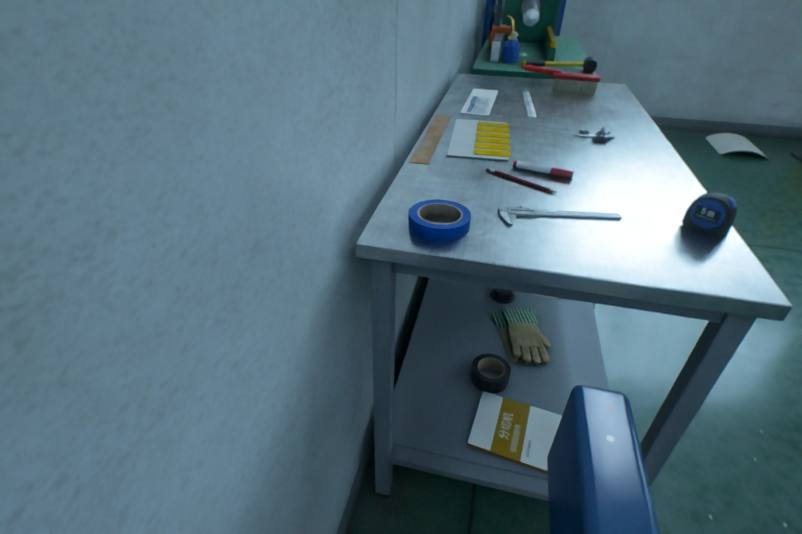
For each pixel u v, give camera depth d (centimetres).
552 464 55.9
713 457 137.1
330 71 62.9
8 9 22.2
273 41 46.9
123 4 28.6
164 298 36.4
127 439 34.7
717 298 66.0
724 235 78.9
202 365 43.1
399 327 155.8
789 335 182.0
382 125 94.3
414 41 112.1
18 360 25.3
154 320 35.7
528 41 263.4
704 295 66.3
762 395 156.8
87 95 27.1
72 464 30.0
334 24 61.8
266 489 62.7
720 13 346.6
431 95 149.2
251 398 54.1
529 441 117.5
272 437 62.1
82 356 29.5
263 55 45.4
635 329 184.0
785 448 139.9
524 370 138.9
